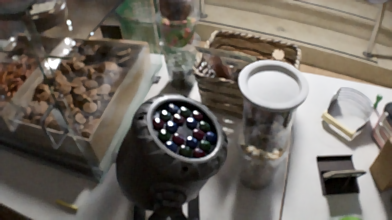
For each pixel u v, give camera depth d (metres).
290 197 0.650
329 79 0.909
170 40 0.789
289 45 0.824
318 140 0.753
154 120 0.484
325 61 2.148
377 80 2.046
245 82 0.497
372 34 1.887
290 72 0.515
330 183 0.661
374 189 0.639
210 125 0.535
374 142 0.733
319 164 0.699
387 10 2.162
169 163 0.443
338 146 0.735
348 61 2.059
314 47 2.093
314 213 0.617
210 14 2.435
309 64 2.229
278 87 0.495
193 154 0.475
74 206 0.643
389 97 0.844
